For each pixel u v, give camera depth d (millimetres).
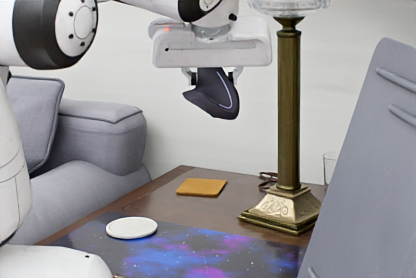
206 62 1310
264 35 1267
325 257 863
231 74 1352
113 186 1968
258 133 1978
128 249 1528
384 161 780
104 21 2115
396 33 1747
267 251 1504
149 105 2114
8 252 879
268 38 1272
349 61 1816
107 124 1956
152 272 1425
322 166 1917
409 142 739
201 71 1369
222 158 2047
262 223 1623
